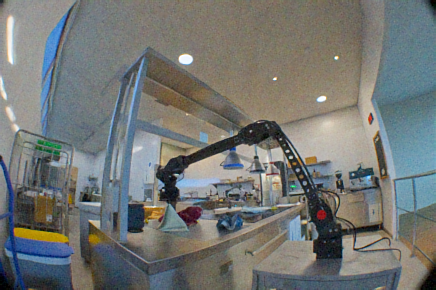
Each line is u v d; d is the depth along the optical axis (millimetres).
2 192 589
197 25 1876
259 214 1337
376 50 1444
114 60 2307
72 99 3179
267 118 4486
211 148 749
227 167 1496
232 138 719
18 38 389
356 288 240
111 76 2658
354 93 3138
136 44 2076
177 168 768
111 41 1949
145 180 3839
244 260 684
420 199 2268
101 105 3566
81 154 7437
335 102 3573
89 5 1349
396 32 1412
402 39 1469
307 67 2548
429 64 1604
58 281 496
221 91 3295
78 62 2189
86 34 1734
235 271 616
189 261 458
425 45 1285
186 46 2200
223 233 731
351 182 3042
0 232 426
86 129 4872
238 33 2001
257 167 1723
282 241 1105
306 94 3331
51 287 441
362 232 2483
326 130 4003
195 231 777
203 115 1414
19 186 1166
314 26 1772
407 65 1927
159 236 645
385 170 2109
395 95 2951
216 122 1553
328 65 2439
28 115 1176
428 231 1044
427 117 2478
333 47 2053
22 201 979
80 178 7131
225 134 5633
